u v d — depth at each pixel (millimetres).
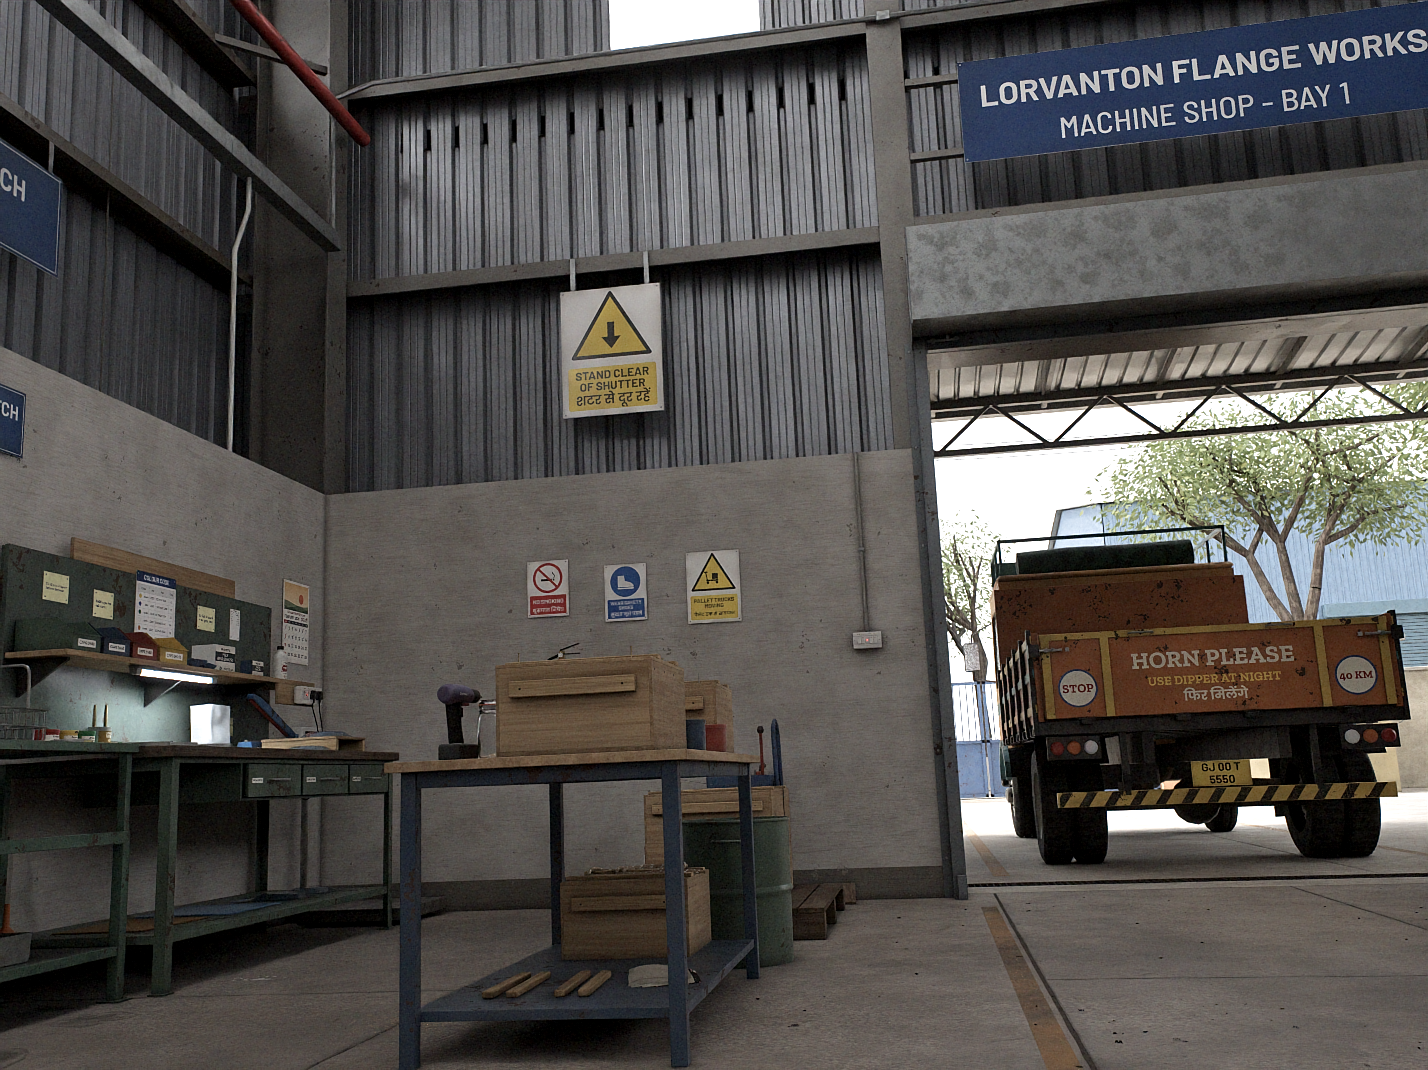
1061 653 8030
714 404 7877
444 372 8203
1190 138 7686
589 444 7960
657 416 7921
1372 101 7055
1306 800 8318
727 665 7084
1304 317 6801
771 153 8107
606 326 7817
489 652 7318
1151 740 8007
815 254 7939
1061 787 8457
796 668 7020
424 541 7500
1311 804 8215
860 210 7942
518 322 8212
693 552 7218
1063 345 7382
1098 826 8383
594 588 7284
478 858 7120
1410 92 7030
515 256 8297
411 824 3185
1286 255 6537
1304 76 7139
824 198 7994
